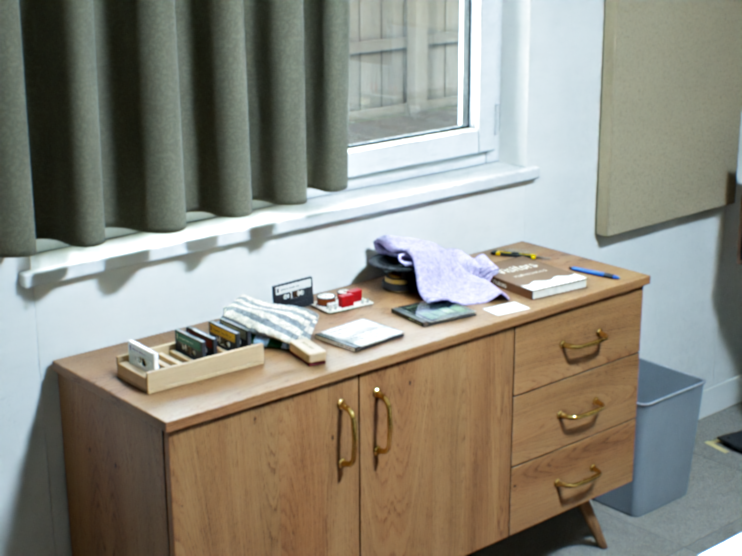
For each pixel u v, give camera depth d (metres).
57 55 2.481
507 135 3.573
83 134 2.505
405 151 3.355
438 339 2.841
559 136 3.605
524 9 3.442
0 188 2.462
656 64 3.729
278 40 2.774
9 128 2.430
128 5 2.557
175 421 2.439
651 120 3.768
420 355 2.831
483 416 3.003
